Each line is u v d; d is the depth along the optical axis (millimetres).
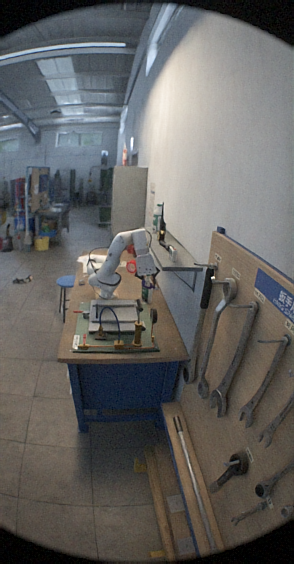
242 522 502
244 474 605
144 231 1359
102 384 1543
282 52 388
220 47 725
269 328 622
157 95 2149
